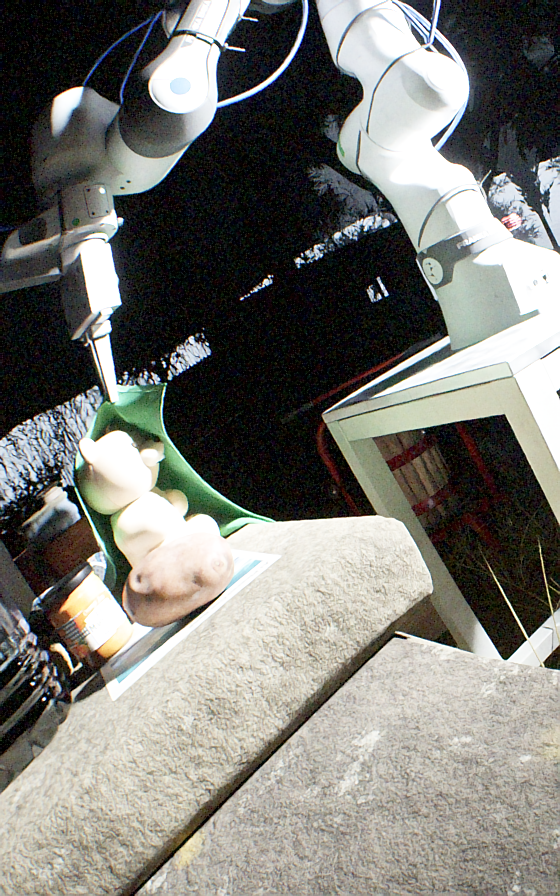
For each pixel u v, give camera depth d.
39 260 0.426
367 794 0.316
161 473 0.613
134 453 0.516
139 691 0.370
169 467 0.605
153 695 0.353
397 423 0.797
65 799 0.278
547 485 0.668
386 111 0.657
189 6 0.420
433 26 0.617
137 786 0.306
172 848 0.321
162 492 0.568
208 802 0.340
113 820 0.291
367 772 0.332
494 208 32.381
